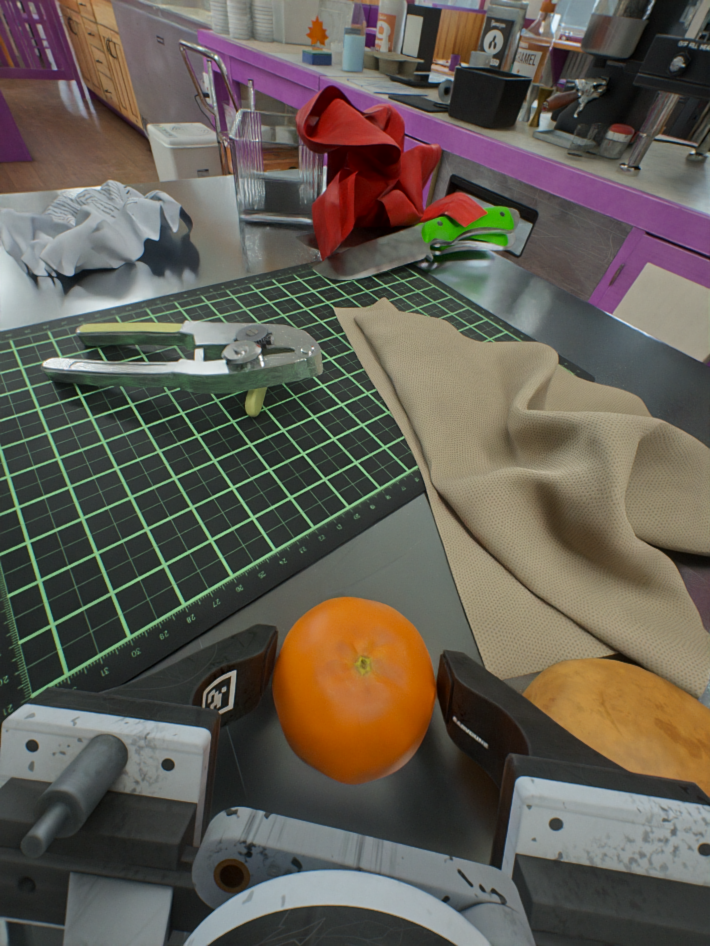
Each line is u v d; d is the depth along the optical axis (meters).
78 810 0.069
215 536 0.213
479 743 0.125
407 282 0.426
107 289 0.361
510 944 0.057
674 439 0.208
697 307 0.856
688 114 3.942
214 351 0.272
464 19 5.049
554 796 0.078
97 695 0.090
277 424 0.271
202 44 1.985
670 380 0.358
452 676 0.138
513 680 0.184
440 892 0.061
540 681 0.142
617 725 0.122
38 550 0.199
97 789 0.072
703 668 0.179
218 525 0.218
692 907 0.074
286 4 1.854
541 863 0.078
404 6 1.773
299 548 0.214
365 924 0.051
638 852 0.078
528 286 0.454
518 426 0.238
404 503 0.241
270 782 0.153
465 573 0.215
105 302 0.348
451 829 0.149
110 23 3.103
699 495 0.225
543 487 0.211
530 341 0.374
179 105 2.718
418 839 0.147
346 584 0.206
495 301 0.423
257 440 0.260
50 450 0.238
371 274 0.421
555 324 0.404
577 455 0.205
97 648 0.174
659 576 0.203
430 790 0.156
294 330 0.272
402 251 0.432
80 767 0.073
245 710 0.132
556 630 0.200
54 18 4.000
